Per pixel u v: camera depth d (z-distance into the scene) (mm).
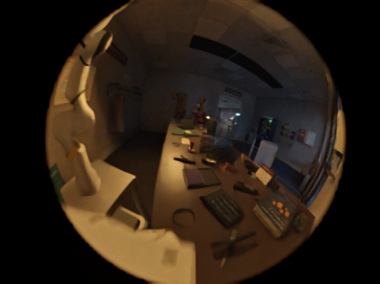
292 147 2496
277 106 3311
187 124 1284
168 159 461
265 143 1694
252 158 2908
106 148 1465
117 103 1348
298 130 2206
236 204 221
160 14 429
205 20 669
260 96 4285
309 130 1642
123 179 381
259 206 192
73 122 114
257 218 169
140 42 1214
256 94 4240
